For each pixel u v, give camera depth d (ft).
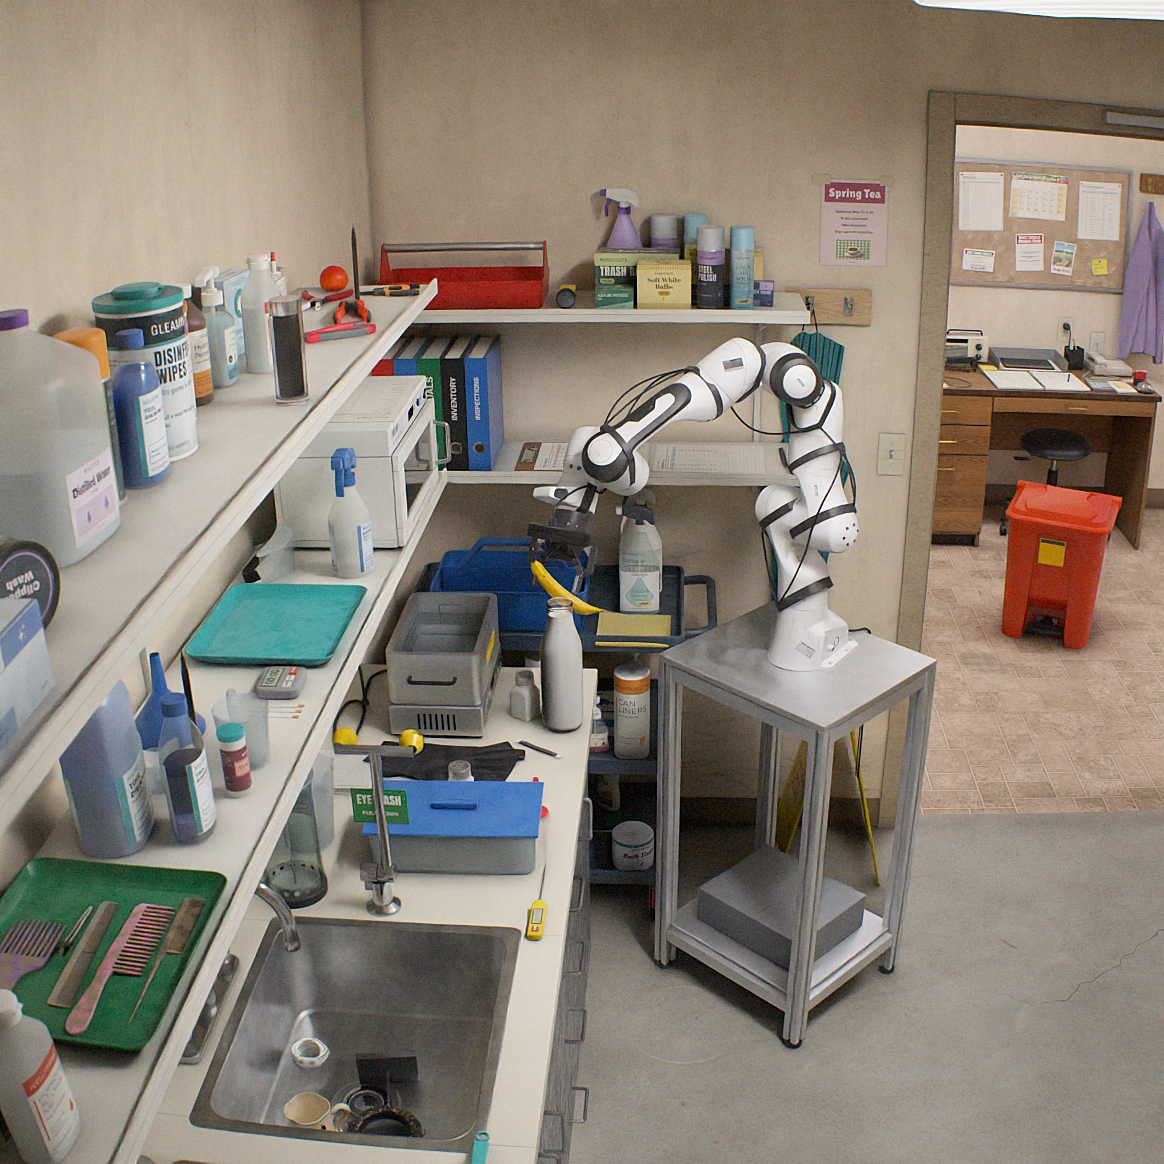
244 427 5.626
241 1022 6.149
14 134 4.627
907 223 10.465
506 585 10.985
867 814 11.592
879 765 12.482
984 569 18.539
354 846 7.573
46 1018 4.006
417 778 8.260
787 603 9.351
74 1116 3.520
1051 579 16.020
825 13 9.837
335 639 6.641
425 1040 6.871
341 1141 5.430
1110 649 16.111
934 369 10.895
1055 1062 9.537
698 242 9.820
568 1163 8.436
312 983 7.029
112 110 5.530
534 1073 5.858
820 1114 9.235
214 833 5.076
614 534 11.728
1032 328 19.838
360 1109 6.362
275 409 5.870
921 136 10.170
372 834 7.189
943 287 10.613
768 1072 9.684
